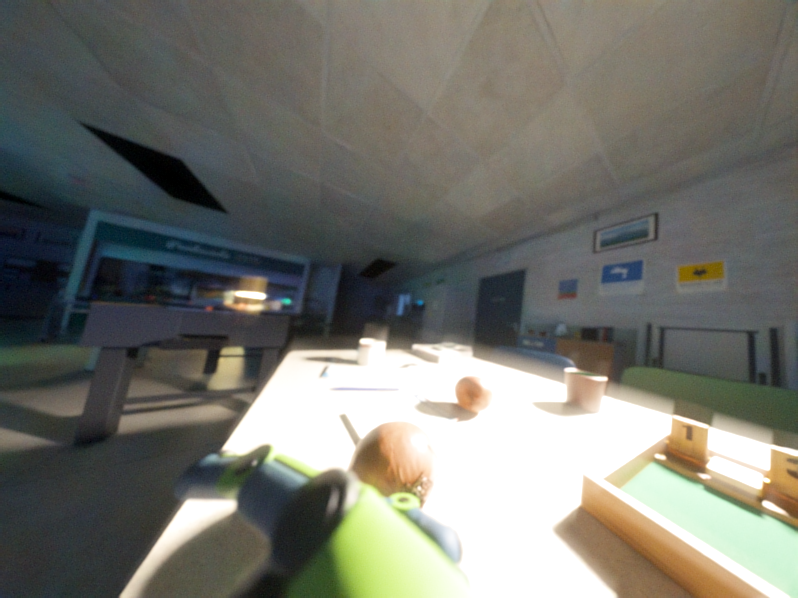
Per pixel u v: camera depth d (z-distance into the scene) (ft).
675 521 0.470
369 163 5.270
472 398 0.940
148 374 5.455
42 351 6.548
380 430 0.478
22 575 1.462
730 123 3.559
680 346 4.432
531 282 7.987
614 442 0.847
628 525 0.427
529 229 7.879
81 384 4.514
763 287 3.796
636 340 5.152
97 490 2.140
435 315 10.254
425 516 0.234
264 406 0.873
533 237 8.247
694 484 0.604
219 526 0.387
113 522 1.855
